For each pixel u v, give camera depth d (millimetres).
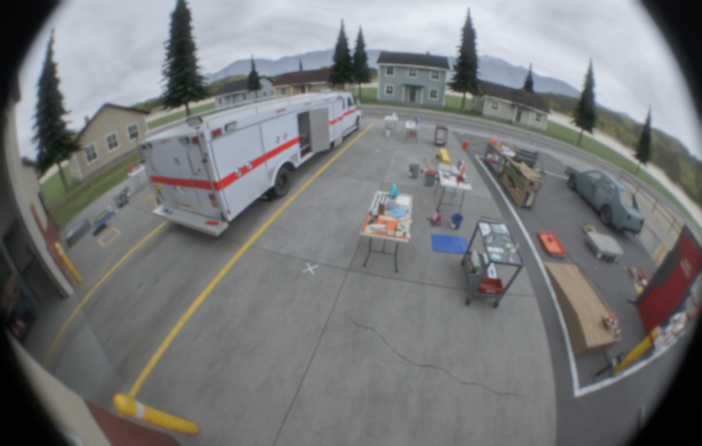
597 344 1258
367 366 1978
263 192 4454
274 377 1825
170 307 2358
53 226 2725
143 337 1842
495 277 2561
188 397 1405
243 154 3304
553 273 2706
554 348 1713
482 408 1400
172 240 3611
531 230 3850
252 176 3649
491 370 1745
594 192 4411
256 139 3540
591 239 3094
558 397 1144
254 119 3373
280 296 2743
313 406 1595
